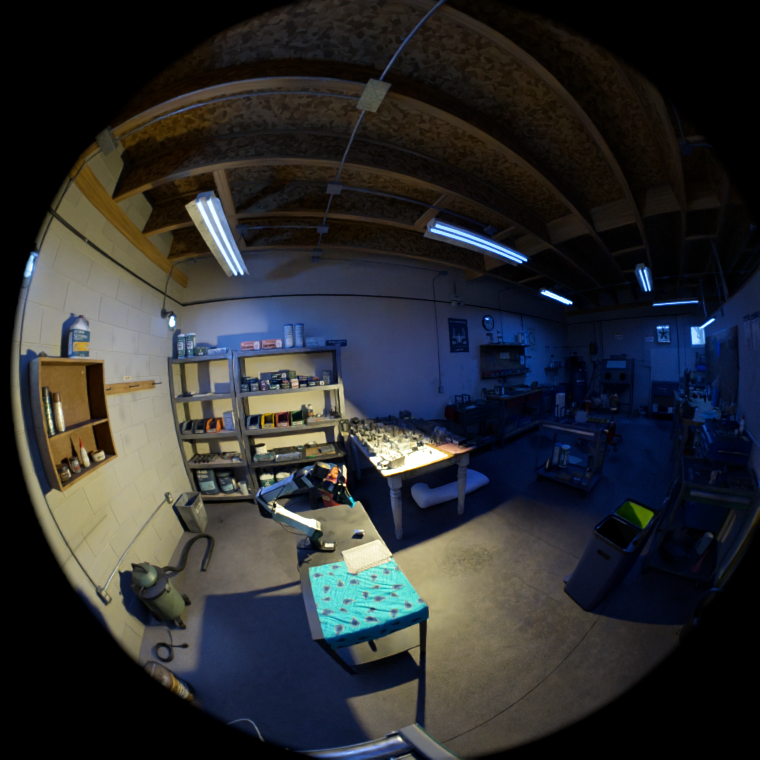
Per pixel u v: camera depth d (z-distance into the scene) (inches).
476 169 54.60
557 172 45.24
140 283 37.86
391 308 123.48
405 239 100.55
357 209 65.86
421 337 132.16
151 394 49.79
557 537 51.23
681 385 85.35
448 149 46.24
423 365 133.26
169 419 61.34
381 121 34.63
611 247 79.01
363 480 112.50
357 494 98.26
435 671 16.92
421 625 21.44
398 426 100.18
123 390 32.62
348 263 111.75
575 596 25.19
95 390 18.47
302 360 104.33
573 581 28.21
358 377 116.87
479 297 152.25
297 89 17.67
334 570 29.02
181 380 75.97
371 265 117.36
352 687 12.27
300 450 98.25
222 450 86.42
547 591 31.98
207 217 32.81
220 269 82.25
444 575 47.82
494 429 149.76
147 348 47.67
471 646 22.44
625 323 150.69
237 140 25.68
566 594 28.11
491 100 23.38
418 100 20.70
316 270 104.71
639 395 141.45
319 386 94.91
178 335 67.17
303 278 102.15
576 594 25.24
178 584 23.25
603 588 19.08
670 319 100.08
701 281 42.79
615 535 27.23
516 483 93.19
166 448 54.86
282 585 40.51
